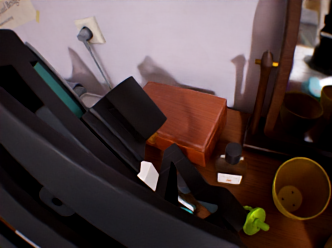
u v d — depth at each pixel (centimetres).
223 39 33.5
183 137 32.4
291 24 17.9
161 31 38.2
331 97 21.2
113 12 38.7
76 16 43.8
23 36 63.5
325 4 13.7
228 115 42.9
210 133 31.8
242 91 41.6
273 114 28.9
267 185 31.4
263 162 34.3
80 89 61.5
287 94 25.0
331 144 26.4
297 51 19.8
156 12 34.7
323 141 27.0
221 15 29.6
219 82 42.8
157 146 40.1
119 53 49.7
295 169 27.9
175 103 37.5
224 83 42.3
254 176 33.1
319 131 26.2
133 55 48.1
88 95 59.8
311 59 19.5
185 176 11.0
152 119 6.1
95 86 70.7
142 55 46.7
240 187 32.6
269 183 31.6
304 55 19.7
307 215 22.7
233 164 27.0
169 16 34.3
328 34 16.0
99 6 38.5
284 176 28.9
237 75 38.8
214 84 44.0
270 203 29.4
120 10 37.5
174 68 45.7
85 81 71.1
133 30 41.0
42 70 35.8
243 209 8.6
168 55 43.1
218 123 34.7
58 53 62.9
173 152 13.6
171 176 12.2
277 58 30.9
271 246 24.9
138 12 36.3
